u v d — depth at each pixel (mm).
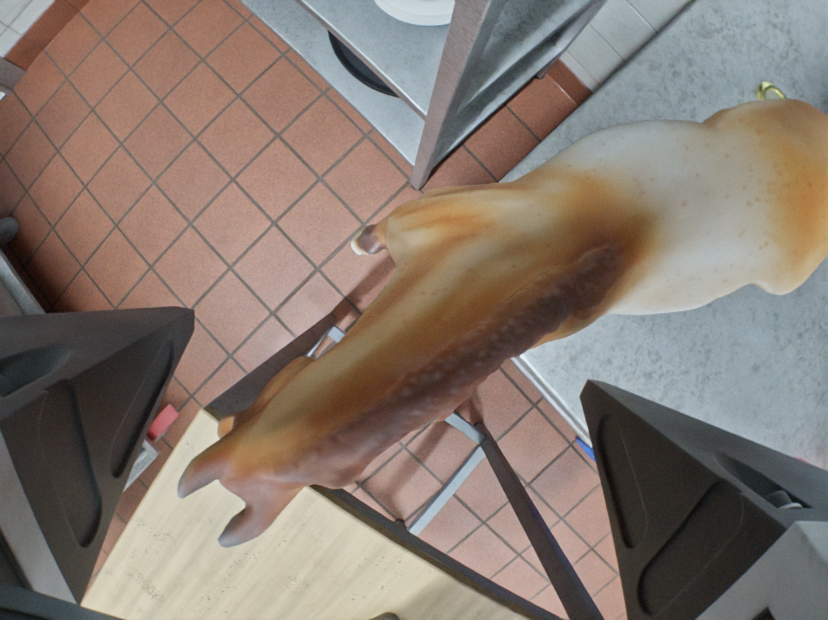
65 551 53
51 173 1208
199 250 1230
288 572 376
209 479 87
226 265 1235
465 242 104
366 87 1013
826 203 97
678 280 111
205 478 87
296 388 87
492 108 1019
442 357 84
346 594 378
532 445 1275
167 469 369
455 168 1224
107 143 1206
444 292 93
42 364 59
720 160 100
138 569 375
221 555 374
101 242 1226
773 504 54
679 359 389
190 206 1222
